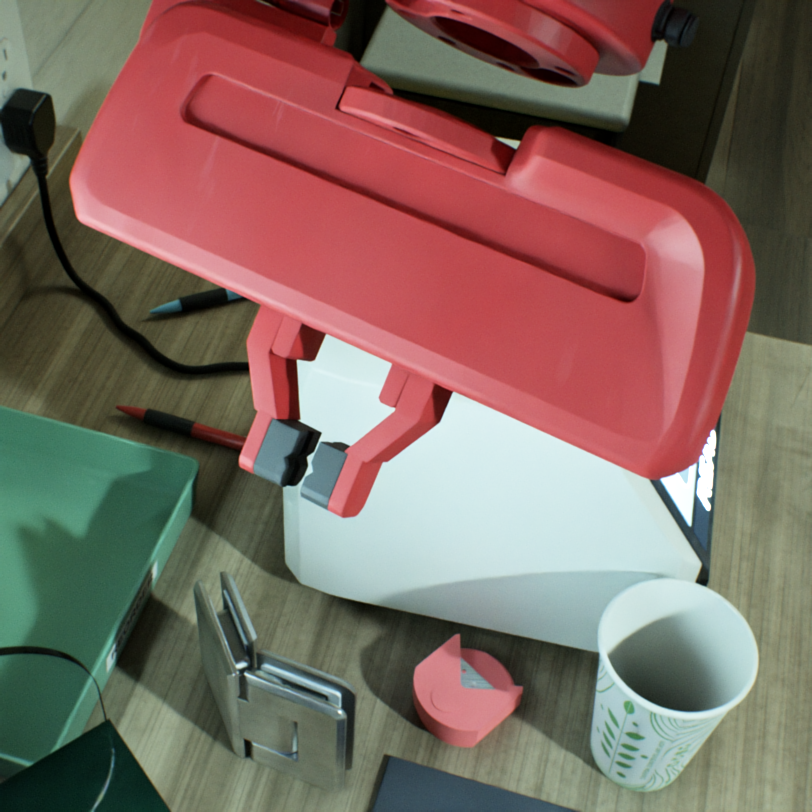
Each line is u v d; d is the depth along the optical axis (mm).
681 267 332
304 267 367
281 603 790
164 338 927
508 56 385
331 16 391
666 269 335
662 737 659
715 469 755
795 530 846
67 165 971
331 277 365
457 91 1488
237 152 375
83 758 543
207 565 805
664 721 644
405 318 358
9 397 884
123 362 910
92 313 939
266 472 380
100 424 873
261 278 371
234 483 847
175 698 746
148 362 911
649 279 338
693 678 719
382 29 1548
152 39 384
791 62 2531
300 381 656
